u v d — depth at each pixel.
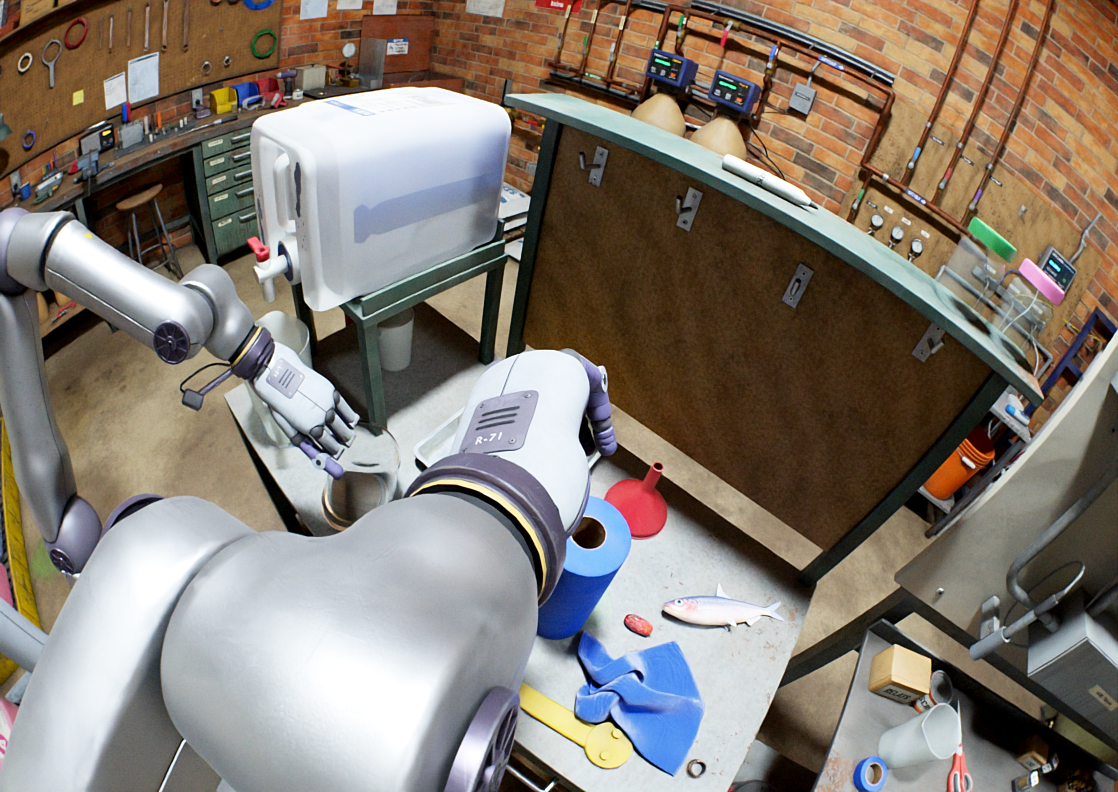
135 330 0.286
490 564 0.116
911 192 1.761
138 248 1.616
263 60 2.024
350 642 0.070
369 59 2.469
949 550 0.535
